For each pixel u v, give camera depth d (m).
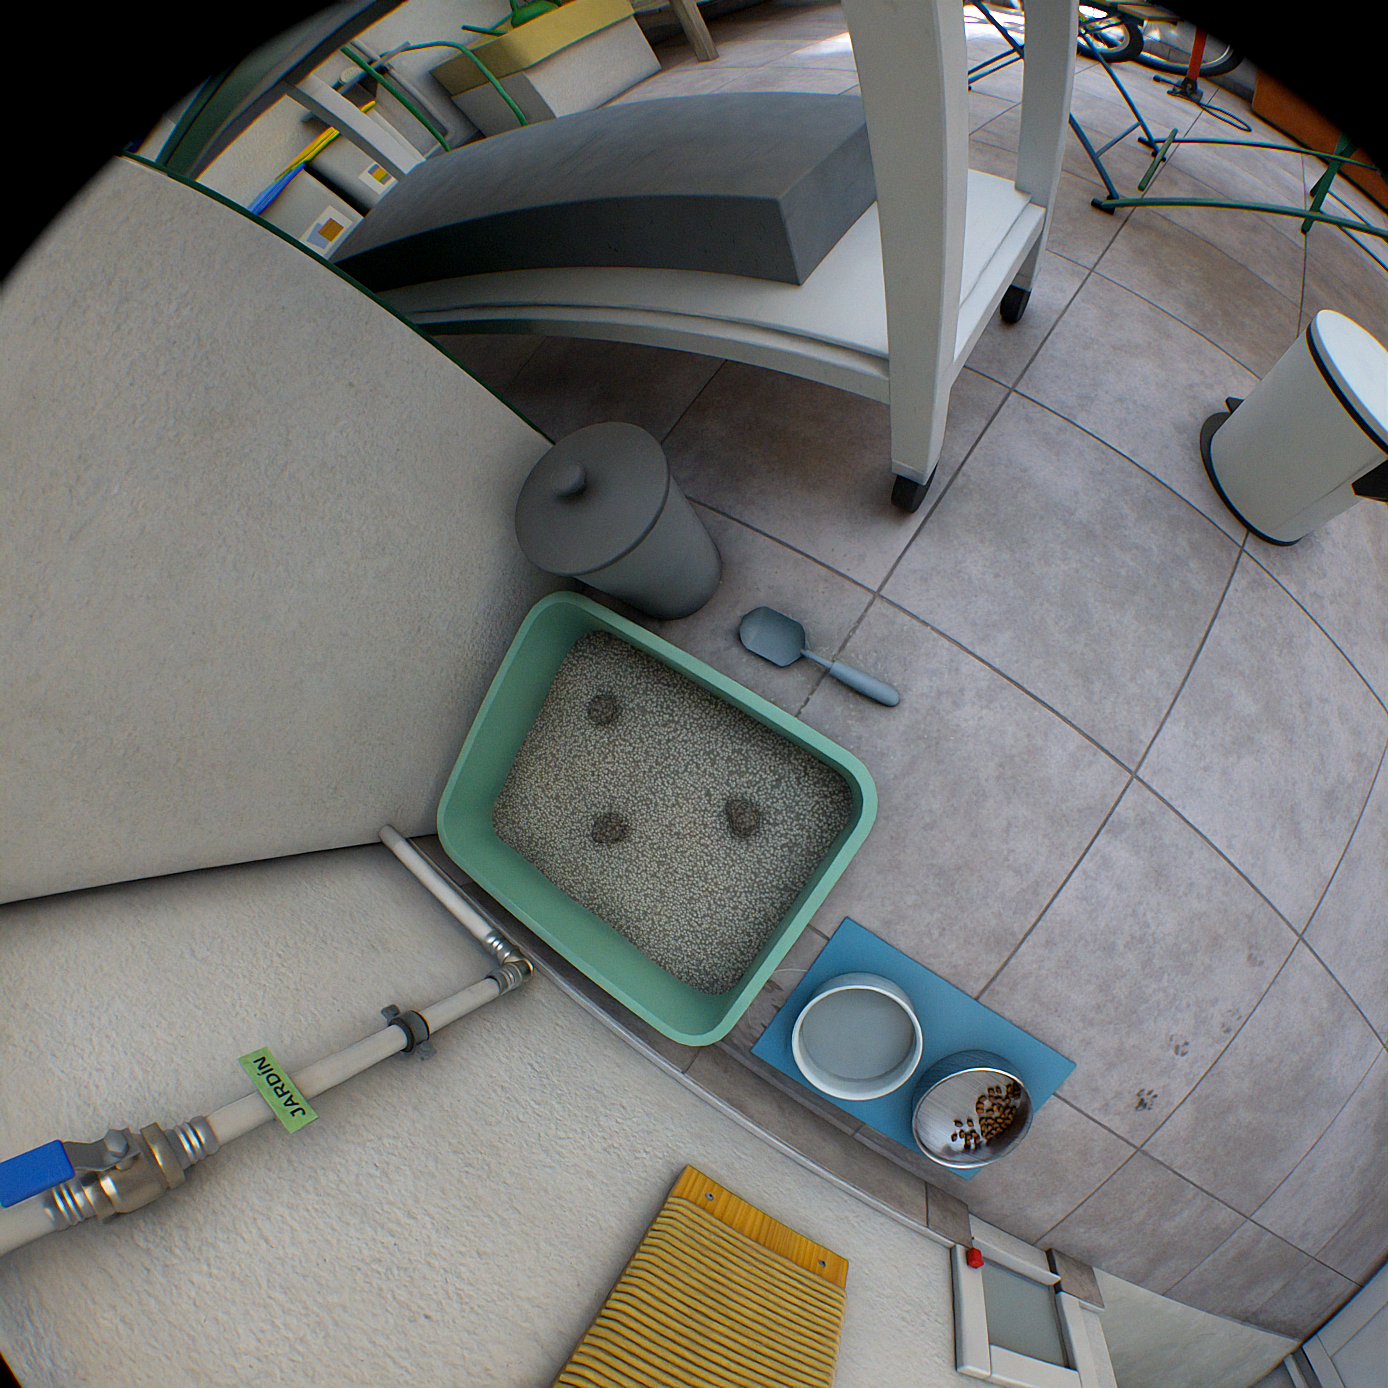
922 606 0.524
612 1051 0.527
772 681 0.570
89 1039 0.159
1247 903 0.453
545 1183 0.342
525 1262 0.272
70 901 0.201
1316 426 0.215
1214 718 0.450
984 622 0.509
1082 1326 0.393
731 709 0.536
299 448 0.227
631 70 0.424
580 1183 0.360
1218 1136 0.469
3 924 0.131
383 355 0.228
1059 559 0.480
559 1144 0.384
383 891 0.510
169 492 0.162
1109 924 0.501
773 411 0.538
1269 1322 0.415
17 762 0.128
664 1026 0.503
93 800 0.202
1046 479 0.471
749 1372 0.243
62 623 0.132
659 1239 0.323
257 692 0.313
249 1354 0.105
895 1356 0.317
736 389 0.545
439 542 0.393
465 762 0.538
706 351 0.375
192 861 0.316
